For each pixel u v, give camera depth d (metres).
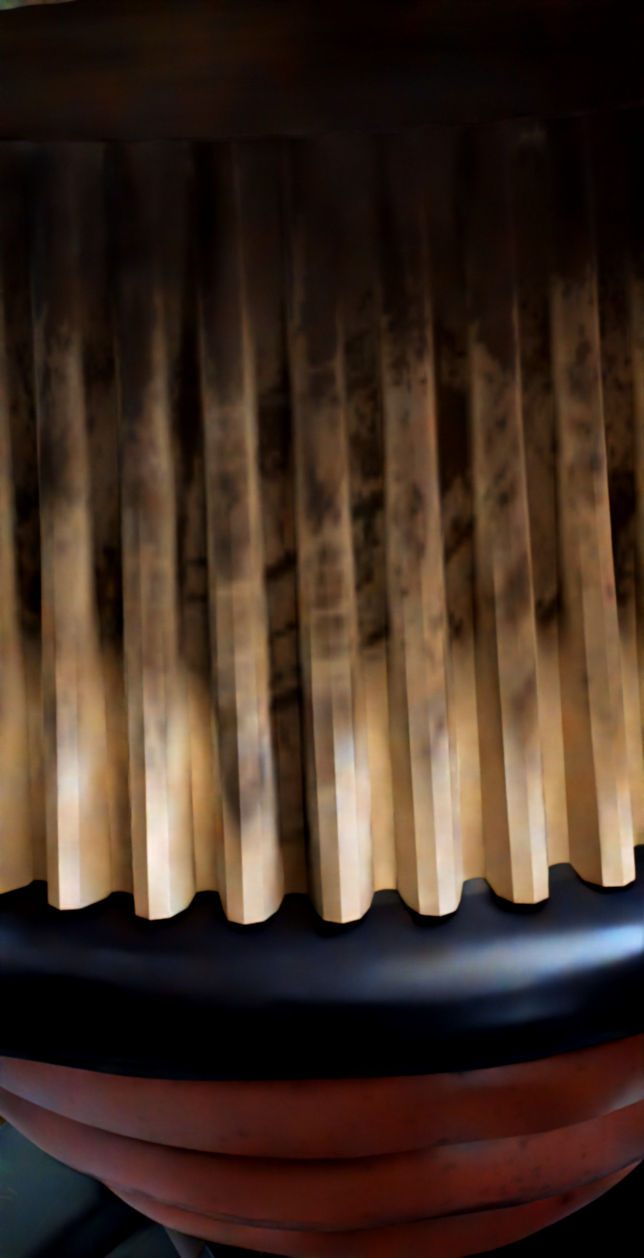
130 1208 0.250
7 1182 0.278
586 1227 0.247
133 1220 0.251
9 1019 0.089
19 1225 0.268
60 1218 0.259
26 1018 0.088
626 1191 0.243
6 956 0.089
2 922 0.090
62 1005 0.088
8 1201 0.275
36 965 0.088
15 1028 0.089
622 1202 0.244
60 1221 0.259
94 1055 0.088
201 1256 0.226
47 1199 0.265
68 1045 0.088
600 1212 0.245
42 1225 0.262
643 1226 0.247
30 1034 0.089
